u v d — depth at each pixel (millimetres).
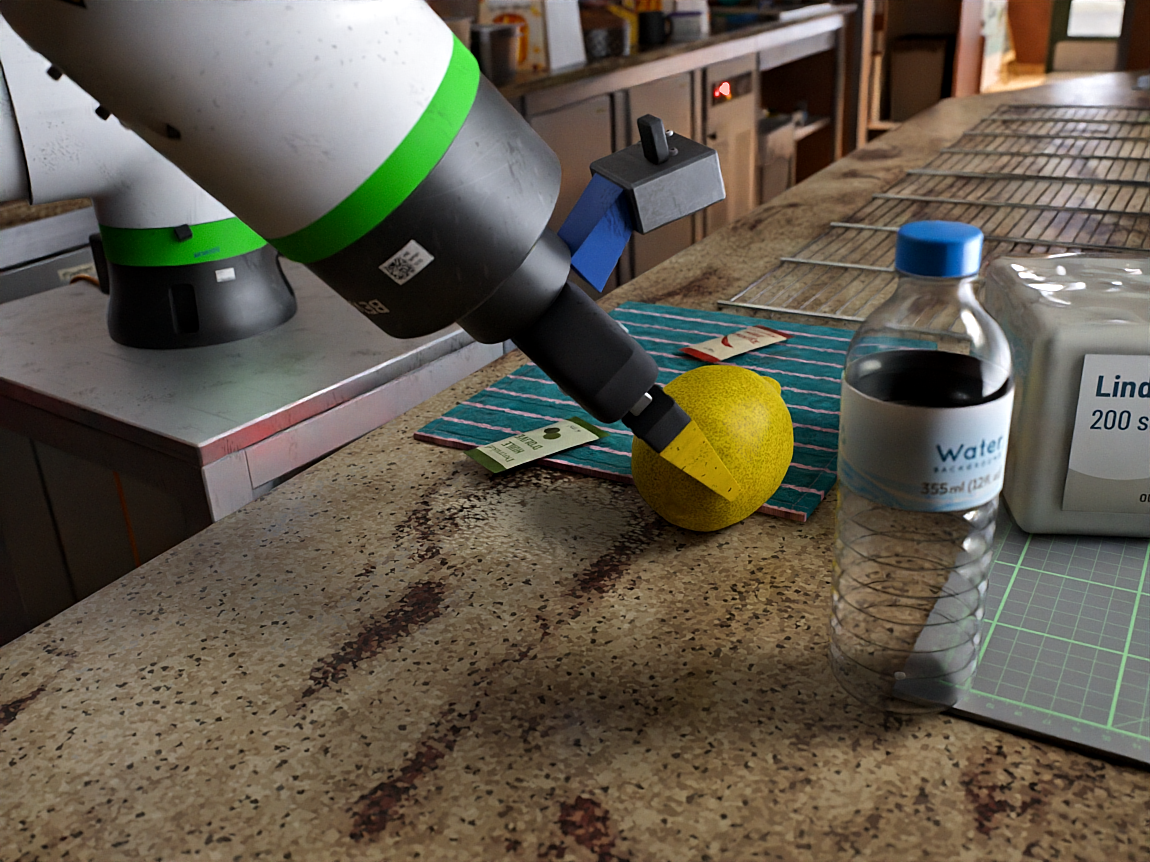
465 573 520
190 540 563
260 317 890
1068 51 8738
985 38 6332
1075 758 386
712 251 1023
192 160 364
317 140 355
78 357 862
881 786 378
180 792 392
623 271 3160
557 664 451
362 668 455
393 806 381
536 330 441
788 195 1222
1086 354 473
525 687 439
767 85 4861
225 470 716
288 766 402
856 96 4683
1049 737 393
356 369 806
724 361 748
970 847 351
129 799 390
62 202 1563
